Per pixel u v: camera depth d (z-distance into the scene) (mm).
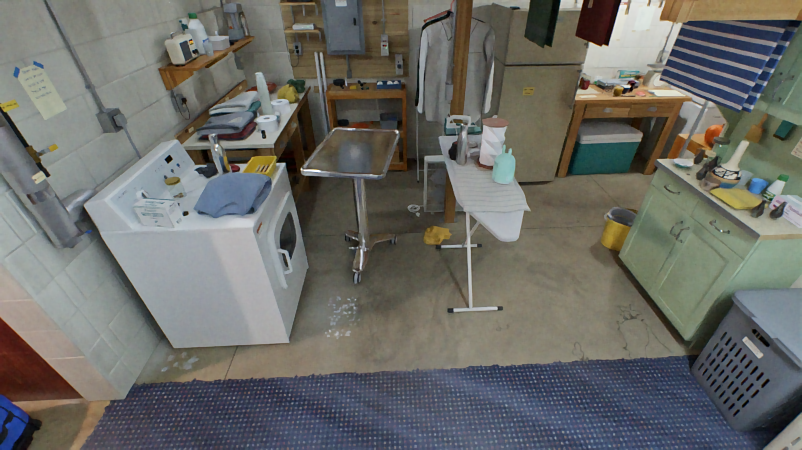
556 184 3852
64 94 1654
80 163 1726
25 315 1533
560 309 2458
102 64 1880
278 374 2072
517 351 2192
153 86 2278
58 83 1626
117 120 1869
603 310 2450
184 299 1944
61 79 1642
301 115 3994
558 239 3083
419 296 2557
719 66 1496
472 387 2002
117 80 1982
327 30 3413
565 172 3946
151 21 2281
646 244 2458
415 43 3629
